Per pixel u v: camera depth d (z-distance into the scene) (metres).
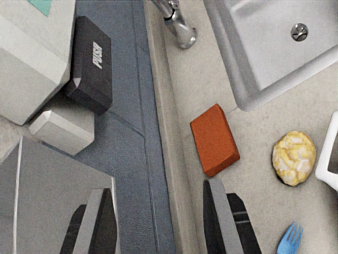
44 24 0.206
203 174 0.504
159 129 0.523
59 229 0.131
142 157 0.444
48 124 0.253
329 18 0.617
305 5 0.673
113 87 0.442
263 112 0.467
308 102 0.419
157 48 0.621
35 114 0.254
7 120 0.246
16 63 0.188
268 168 0.432
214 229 0.082
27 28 0.187
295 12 0.688
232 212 0.091
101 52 0.281
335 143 0.373
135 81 0.515
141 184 0.415
